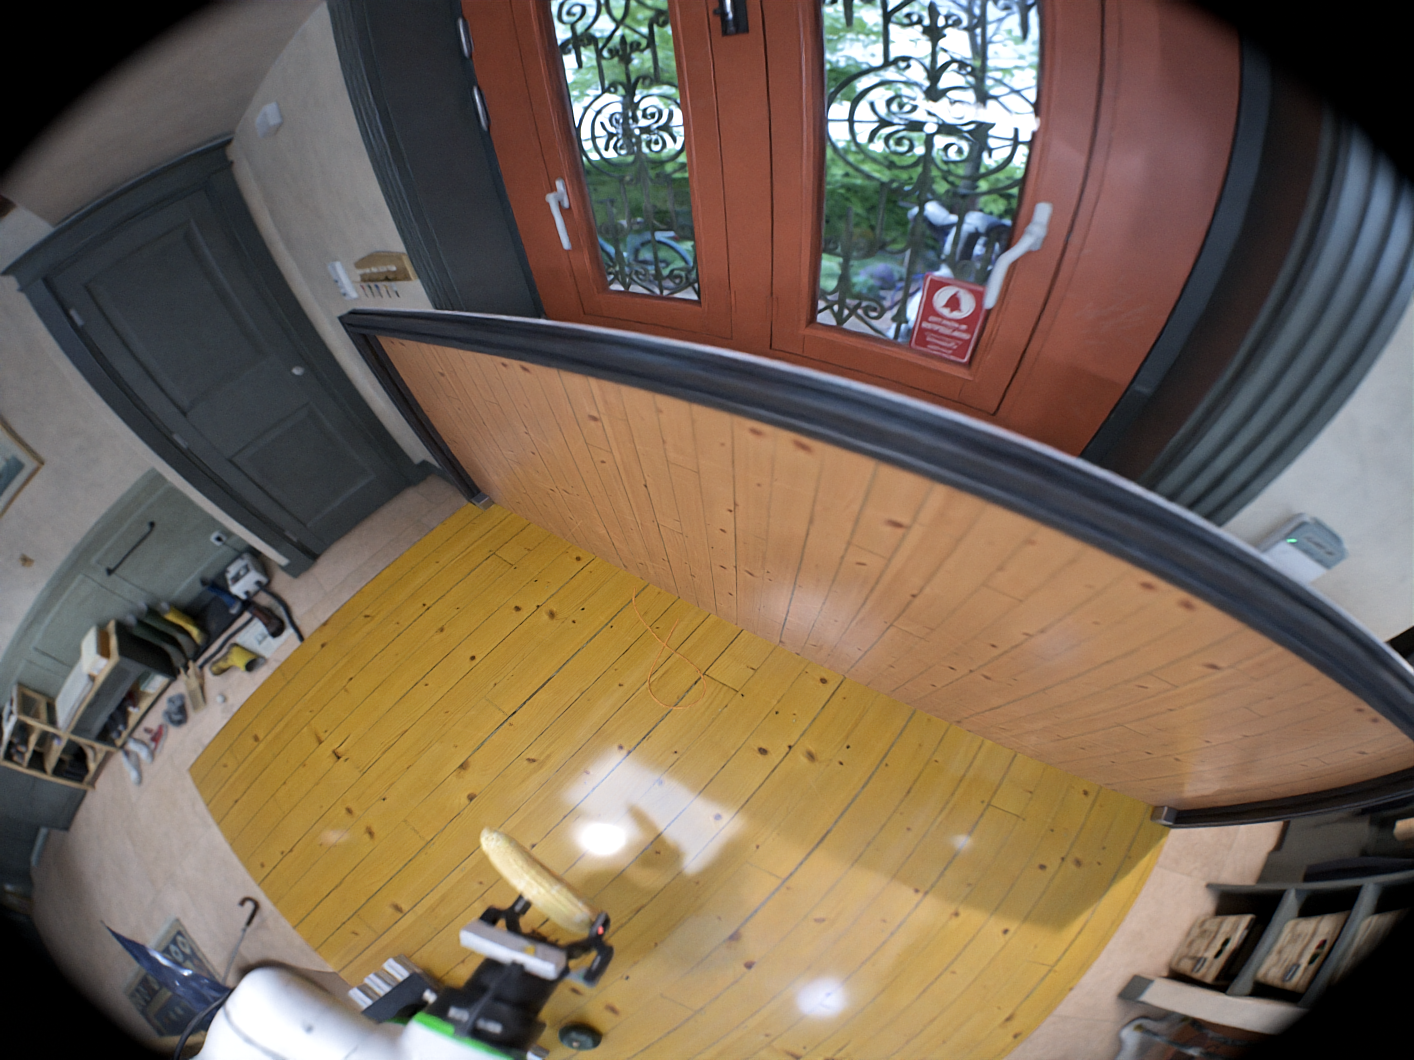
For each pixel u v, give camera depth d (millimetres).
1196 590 211
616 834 652
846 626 642
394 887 553
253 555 2099
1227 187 137
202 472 1334
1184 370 315
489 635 921
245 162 643
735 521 568
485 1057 117
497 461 882
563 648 895
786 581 628
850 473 389
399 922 501
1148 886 805
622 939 515
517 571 1027
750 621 842
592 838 647
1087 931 397
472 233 714
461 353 580
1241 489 271
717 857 618
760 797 686
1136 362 387
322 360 1555
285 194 745
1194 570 211
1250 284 173
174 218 600
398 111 380
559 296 893
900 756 710
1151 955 561
